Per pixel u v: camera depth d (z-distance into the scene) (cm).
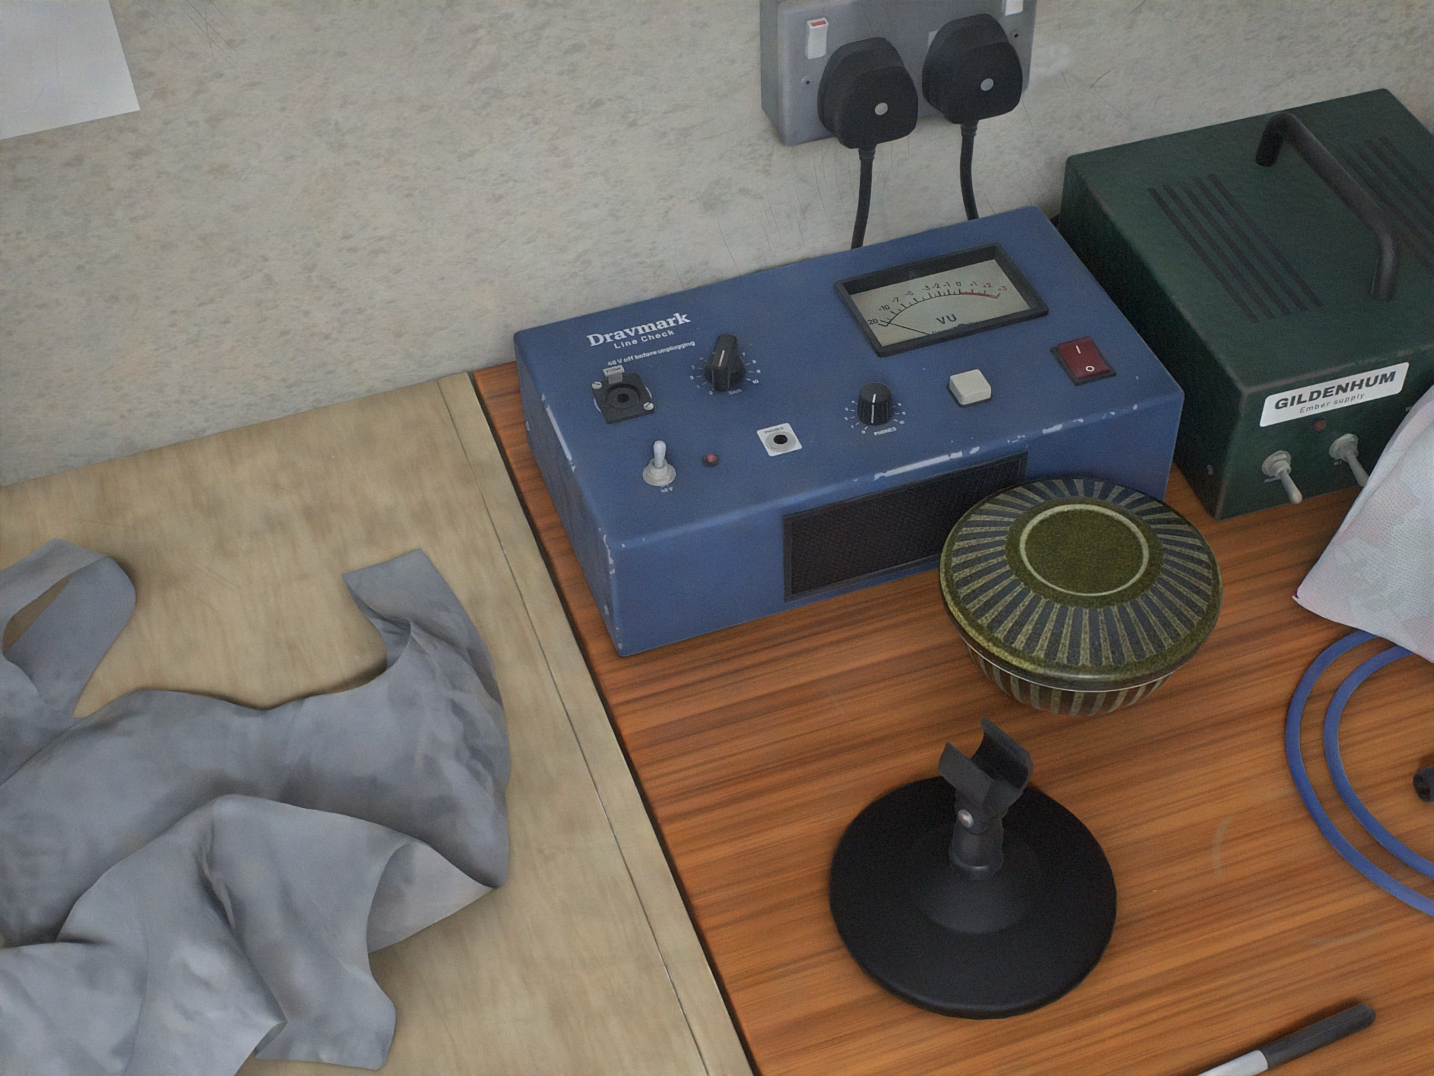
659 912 87.8
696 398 98.4
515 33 101.4
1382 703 94.6
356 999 84.2
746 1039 83.5
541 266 112.4
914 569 100.1
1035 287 103.5
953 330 100.9
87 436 110.1
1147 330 104.5
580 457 95.7
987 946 84.2
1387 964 84.9
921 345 100.4
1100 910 85.8
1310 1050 81.6
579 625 99.7
